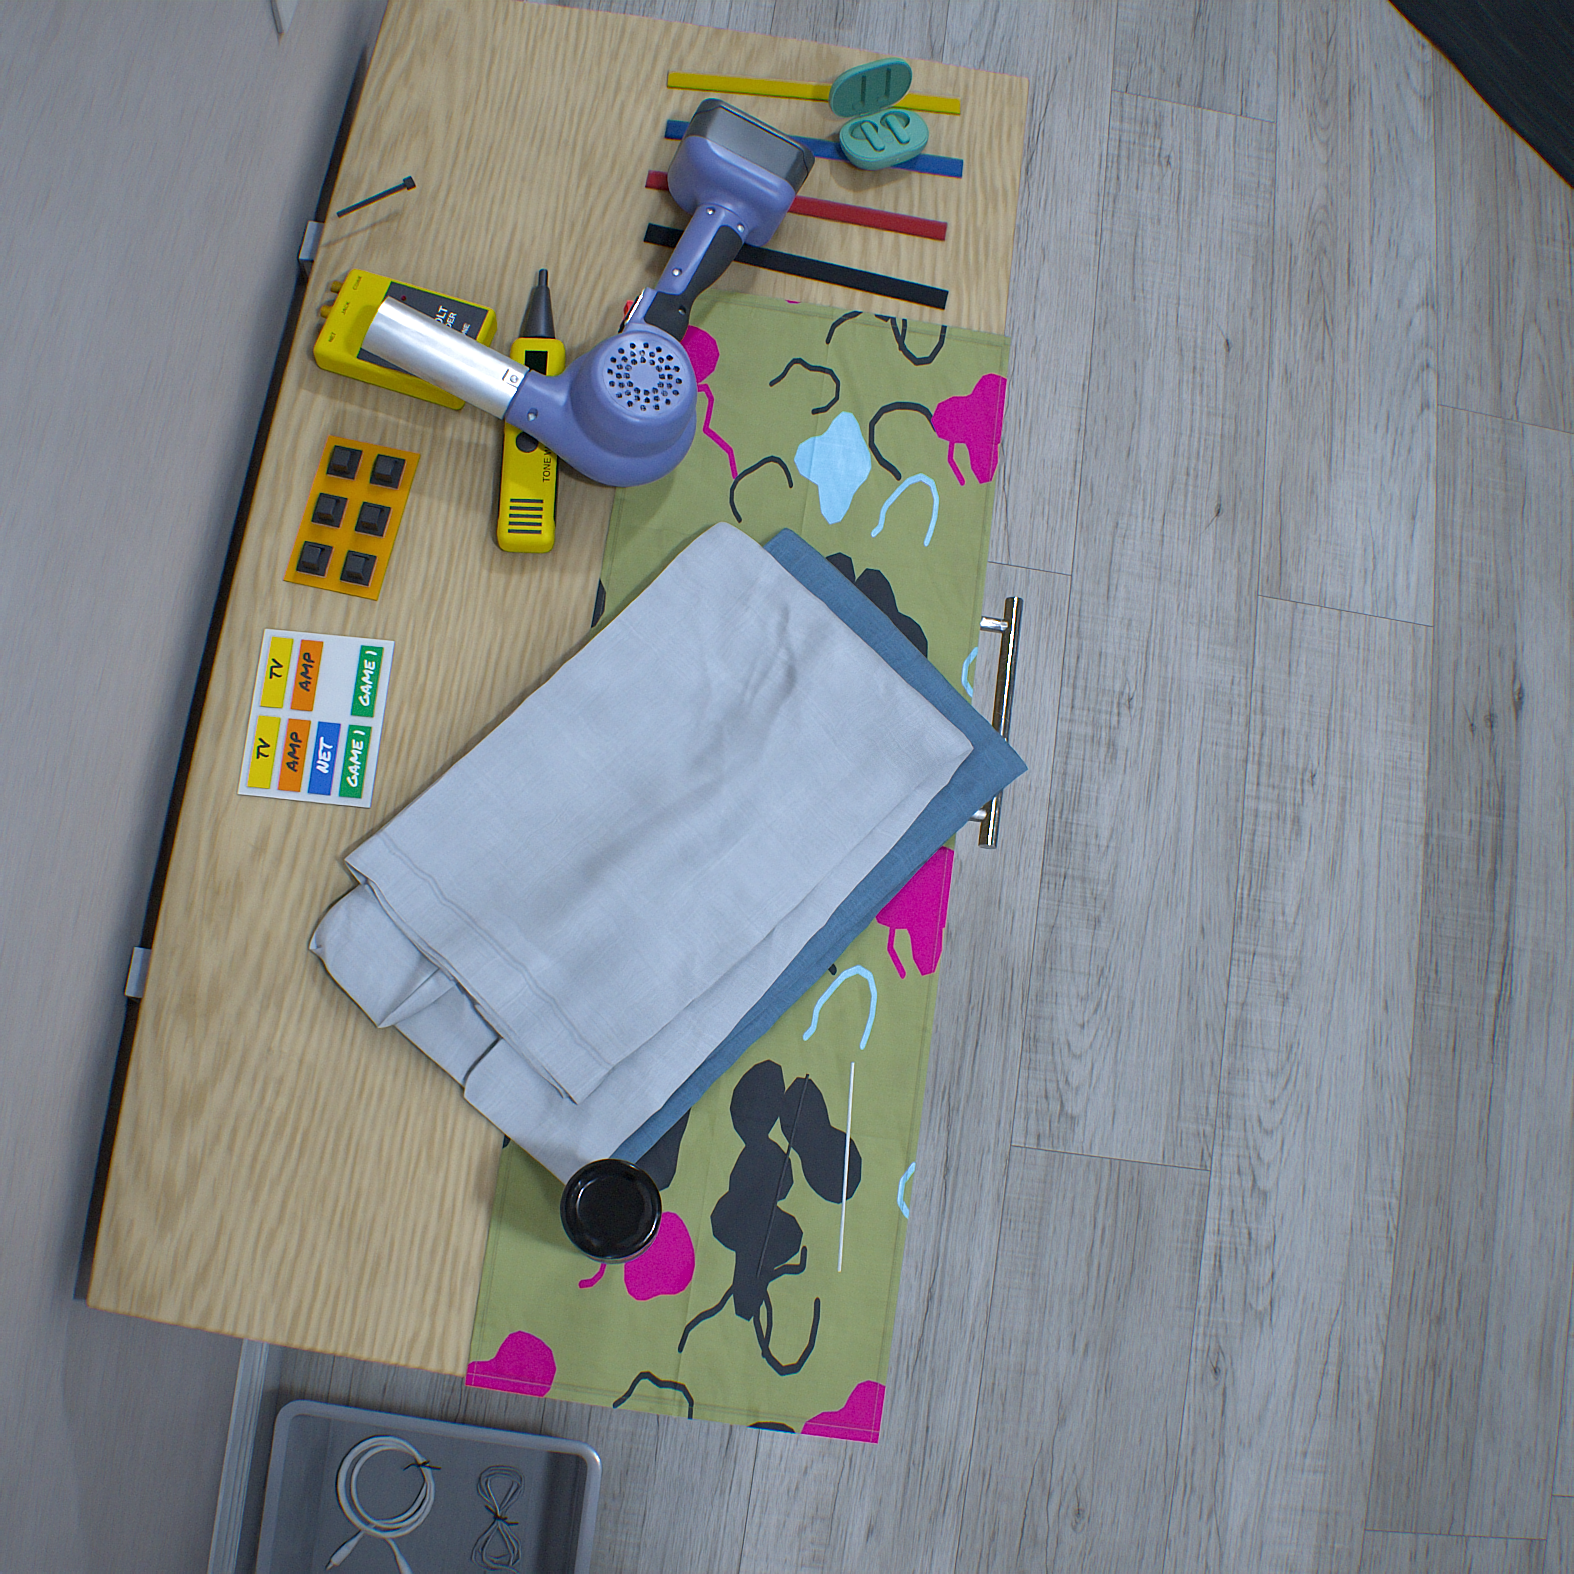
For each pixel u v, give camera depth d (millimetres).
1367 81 2205
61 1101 1022
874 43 2165
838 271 1238
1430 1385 1810
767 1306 1067
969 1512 1753
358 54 1308
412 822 1102
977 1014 1879
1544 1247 1853
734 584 1147
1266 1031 1893
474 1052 1083
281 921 1105
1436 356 2109
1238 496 2043
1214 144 2161
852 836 1121
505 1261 1063
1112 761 1955
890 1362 1786
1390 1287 1834
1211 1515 1765
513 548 1162
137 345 957
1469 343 2117
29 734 894
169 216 967
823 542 1187
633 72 1270
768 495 1193
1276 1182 1854
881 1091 1103
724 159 1168
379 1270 1058
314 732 1135
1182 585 2011
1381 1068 1891
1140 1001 1893
